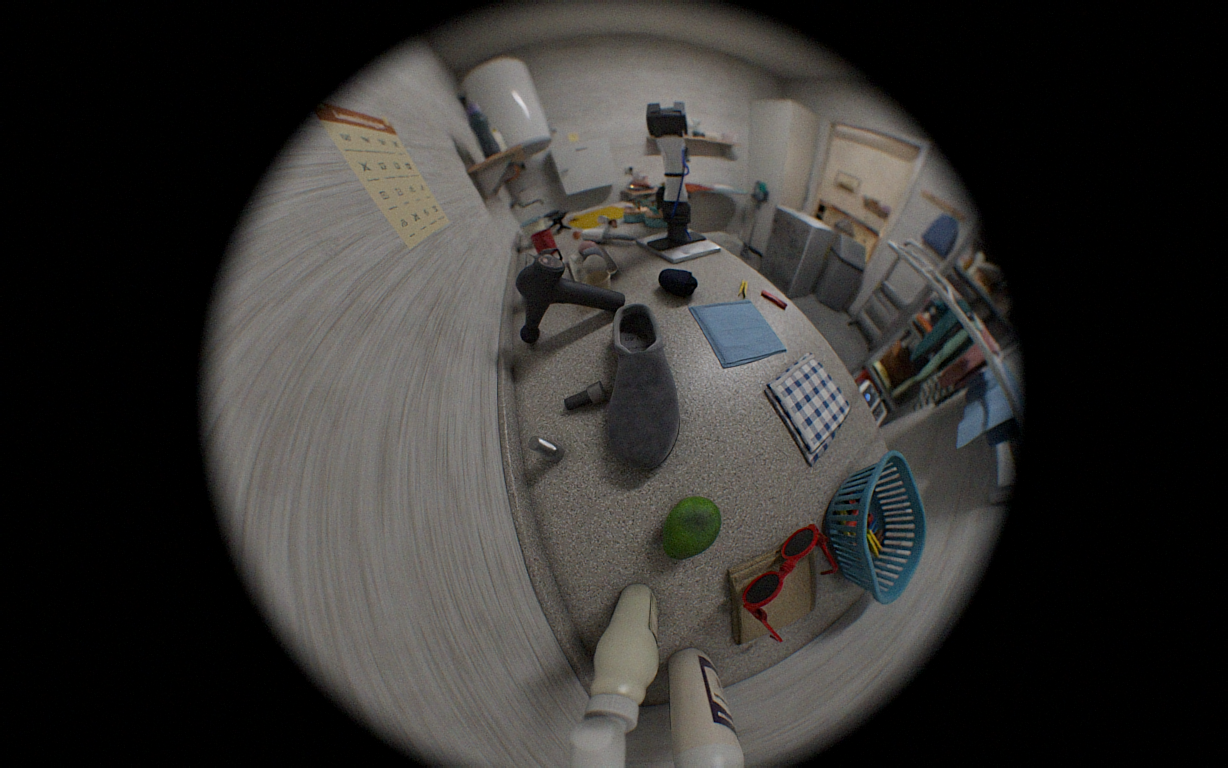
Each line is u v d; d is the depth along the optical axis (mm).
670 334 365
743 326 340
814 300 1381
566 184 1034
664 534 193
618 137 781
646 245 521
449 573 102
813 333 302
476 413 261
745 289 376
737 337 332
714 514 168
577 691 80
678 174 292
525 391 374
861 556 68
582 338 402
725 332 341
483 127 184
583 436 313
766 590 116
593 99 419
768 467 233
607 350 376
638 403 252
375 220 73
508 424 312
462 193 294
